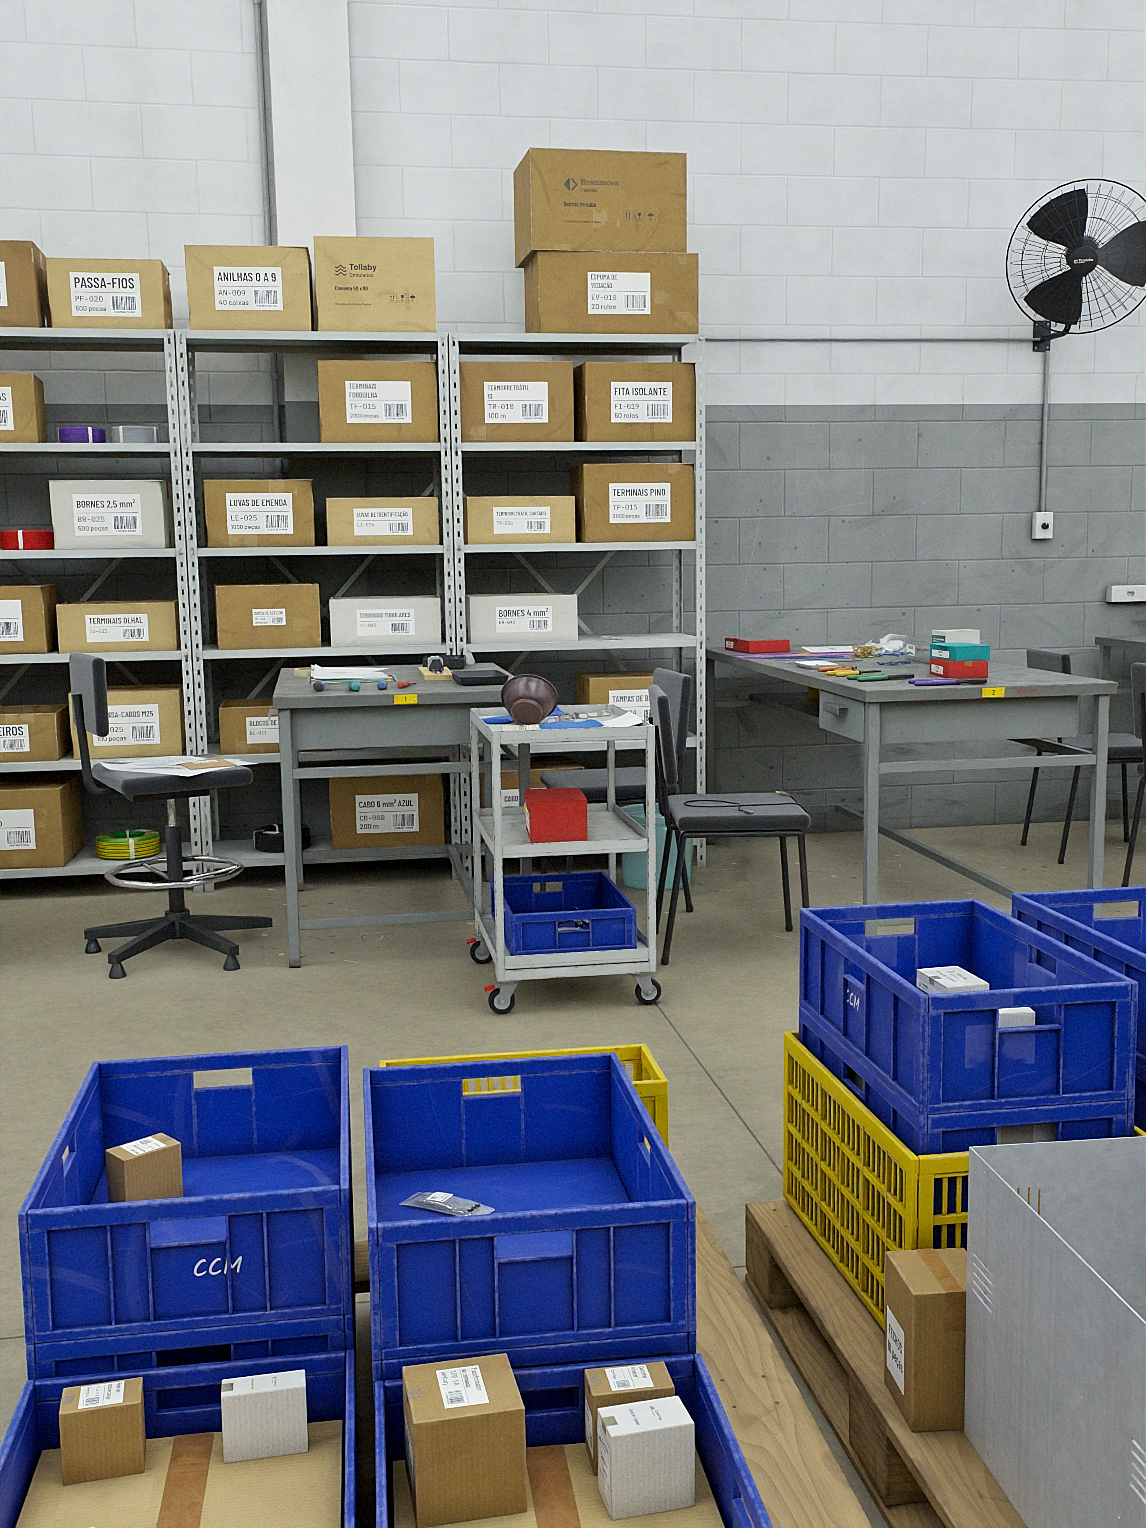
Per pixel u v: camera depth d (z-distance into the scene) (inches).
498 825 162.02
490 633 231.33
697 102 245.97
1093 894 107.67
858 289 254.48
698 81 245.54
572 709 185.42
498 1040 157.51
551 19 240.57
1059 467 264.59
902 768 180.58
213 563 243.76
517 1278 72.90
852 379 256.47
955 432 260.68
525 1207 88.18
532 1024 162.58
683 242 226.94
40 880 237.92
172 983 180.22
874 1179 87.77
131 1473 71.83
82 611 221.01
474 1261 72.46
